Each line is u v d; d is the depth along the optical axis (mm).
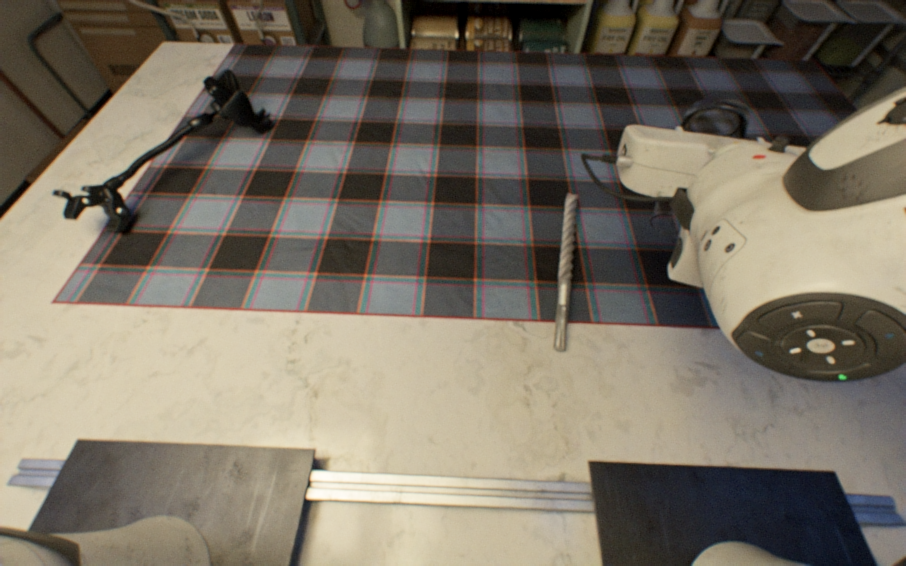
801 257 198
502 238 701
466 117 898
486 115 903
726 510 440
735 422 529
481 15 1572
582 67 1022
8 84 1770
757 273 210
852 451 510
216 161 807
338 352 579
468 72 1004
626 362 574
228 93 789
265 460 464
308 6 1879
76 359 569
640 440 515
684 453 506
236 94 754
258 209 734
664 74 1007
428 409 534
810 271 190
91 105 2214
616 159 378
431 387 551
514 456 502
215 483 450
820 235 200
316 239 696
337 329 600
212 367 564
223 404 535
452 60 1036
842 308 186
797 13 1525
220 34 1746
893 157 185
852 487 486
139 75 984
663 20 1526
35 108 1879
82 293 630
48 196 749
